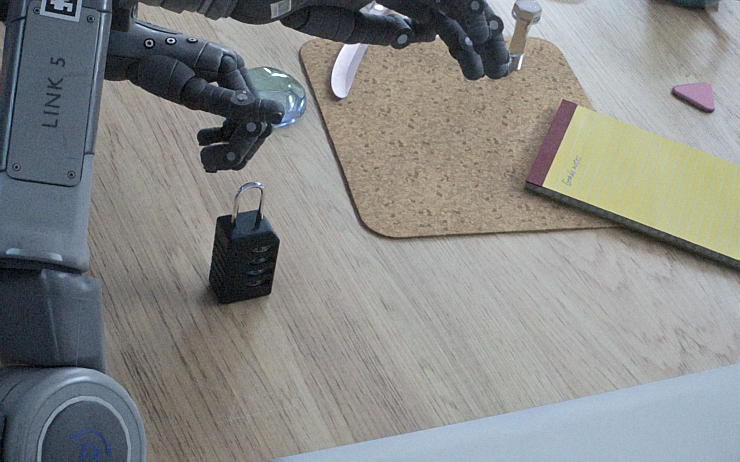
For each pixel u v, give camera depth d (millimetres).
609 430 1035
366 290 1102
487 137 1261
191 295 1069
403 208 1174
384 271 1121
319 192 1177
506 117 1287
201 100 1019
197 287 1076
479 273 1136
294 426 993
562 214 1201
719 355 1110
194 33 1311
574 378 1068
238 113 1014
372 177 1197
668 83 1373
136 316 1045
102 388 791
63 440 767
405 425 1010
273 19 877
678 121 1330
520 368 1067
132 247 1096
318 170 1197
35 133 793
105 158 1166
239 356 1033
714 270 1183
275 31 1332
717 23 1470
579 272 1155
